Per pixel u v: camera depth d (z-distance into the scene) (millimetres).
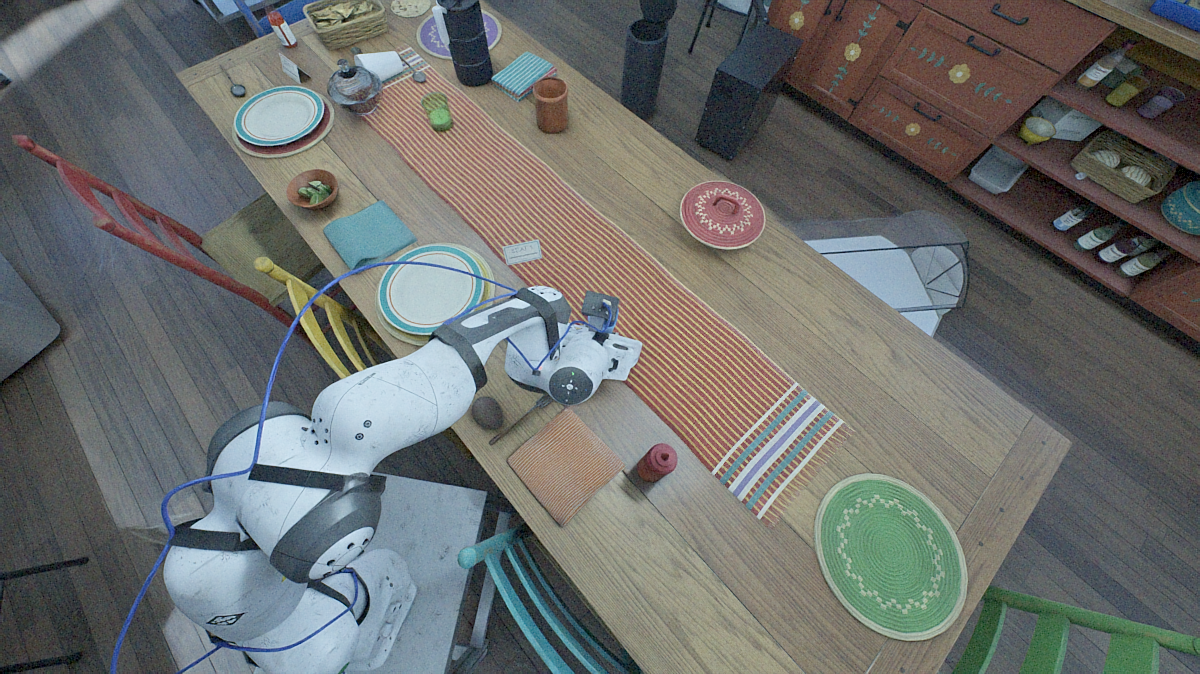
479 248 1126
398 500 1022
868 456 925
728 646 780
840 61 2151
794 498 887
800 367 1007
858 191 2218
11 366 1674
